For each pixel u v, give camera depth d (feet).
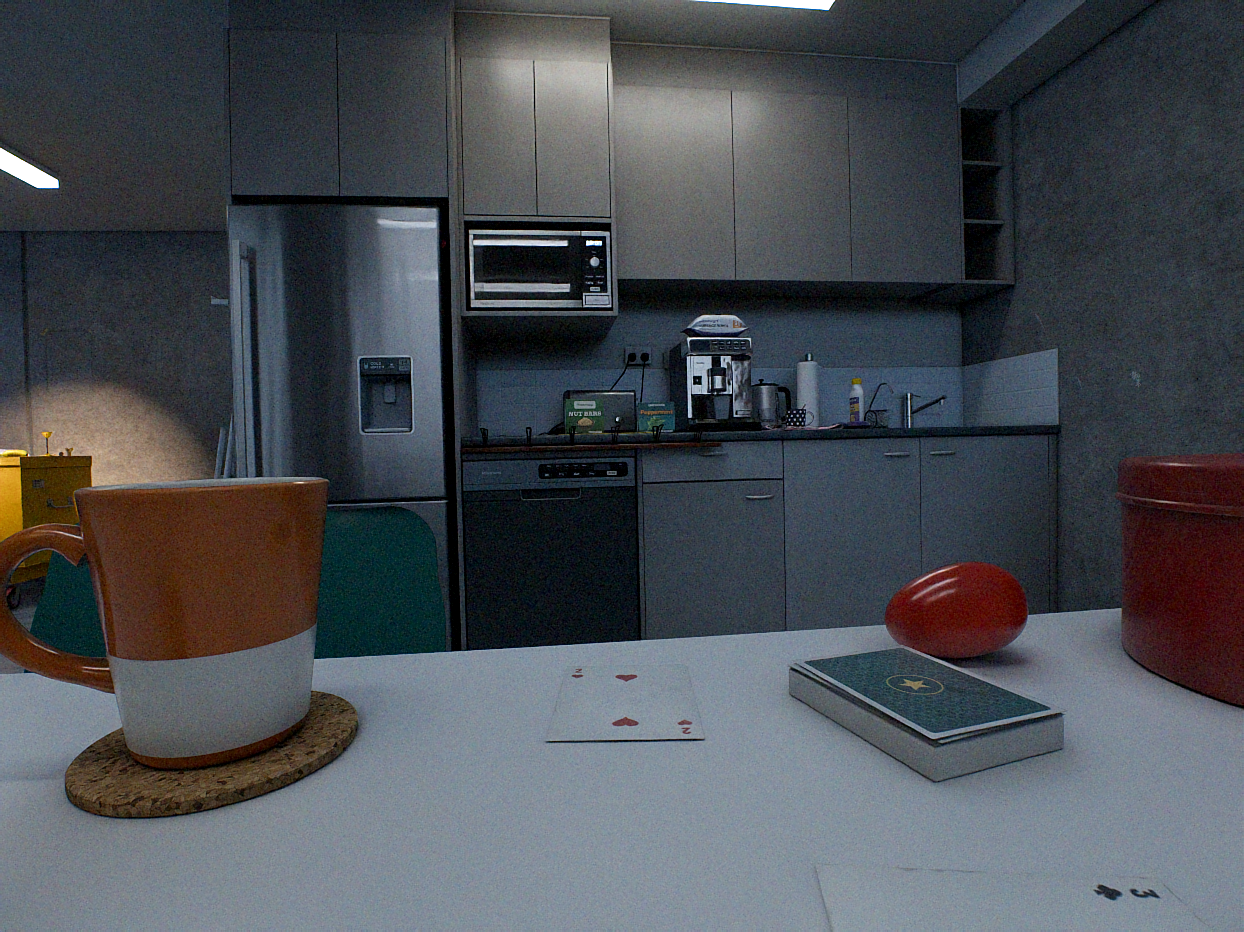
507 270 7.735
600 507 7.447
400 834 0.640
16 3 7.134
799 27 8.092
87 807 0.679
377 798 0.708
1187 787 0.679
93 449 14.682
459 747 0.829
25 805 0.696
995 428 8.204
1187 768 0.719
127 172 11.641
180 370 14.885
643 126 8.344
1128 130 7.192
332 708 0.915
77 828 0.652
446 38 7.202
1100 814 0.638
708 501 7.832
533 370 9.429
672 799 0.695
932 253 8.871
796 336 9.933
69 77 8.624
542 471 7.342
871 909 0.517
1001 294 9.346
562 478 7.374
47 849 0.616
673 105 8.387
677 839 0.623
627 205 8.338
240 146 6.960
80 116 9.640
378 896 0.549
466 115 7.619
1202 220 6.406
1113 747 0.776
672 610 7.803
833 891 0.539
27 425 14.506
